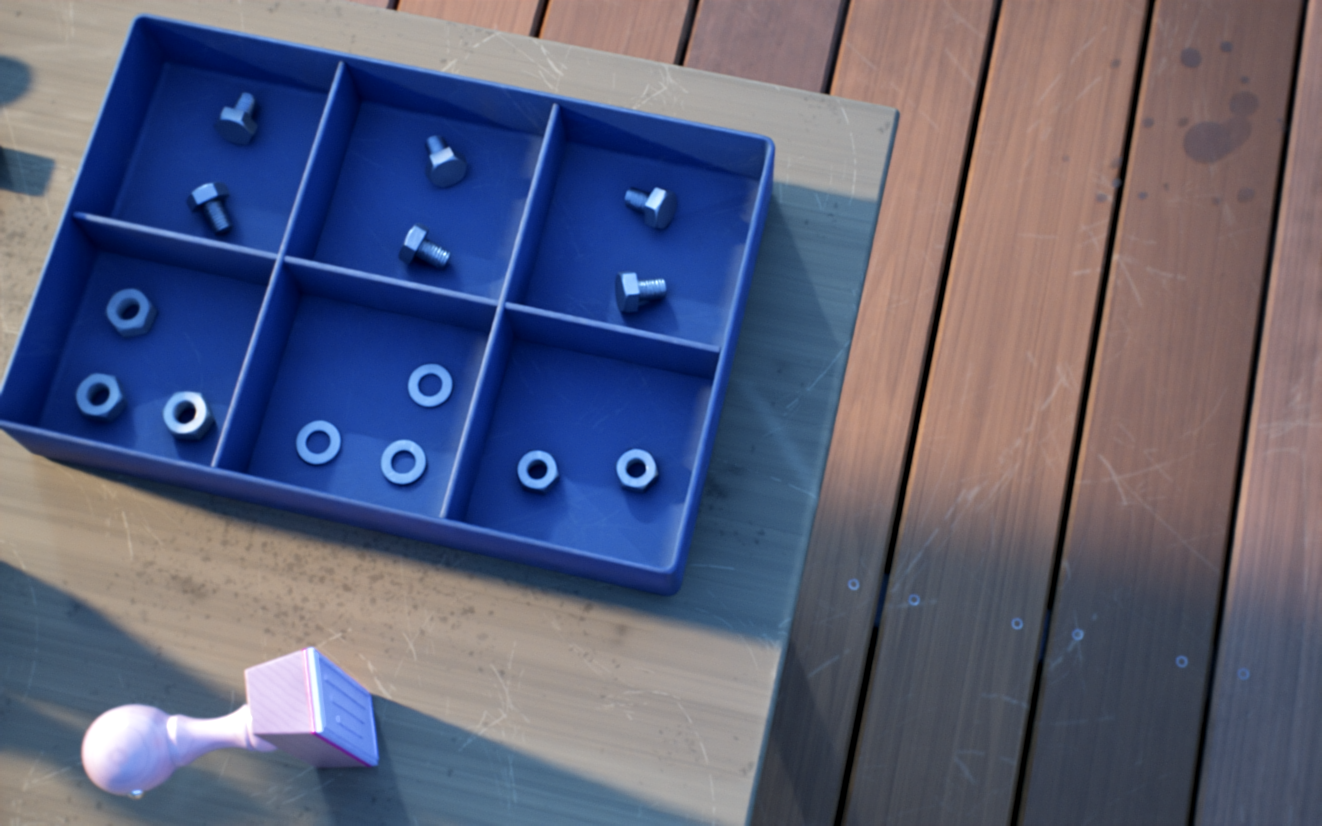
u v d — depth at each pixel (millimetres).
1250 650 1556
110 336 809
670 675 758
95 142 795
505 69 849
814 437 788
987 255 1677
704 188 822
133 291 804
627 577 747
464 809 744
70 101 850
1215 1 1750
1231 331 1646
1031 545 1591
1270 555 1581
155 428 794
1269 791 1519
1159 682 1550
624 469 774
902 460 1619
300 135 837
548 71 848
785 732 1546
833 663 1564
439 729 754
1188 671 1552
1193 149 1703
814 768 1536
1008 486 1608
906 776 1532
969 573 1585
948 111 1723
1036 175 1700
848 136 833
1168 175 1695
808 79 1737
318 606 772
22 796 751
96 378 792
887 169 828
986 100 1727
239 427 765
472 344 802
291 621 770
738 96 841
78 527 786
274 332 785
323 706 660
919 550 1592
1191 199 1687
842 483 1613
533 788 745
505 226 819
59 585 778
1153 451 1613
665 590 755
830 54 1747
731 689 756
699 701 754
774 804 1528
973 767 1533
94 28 862
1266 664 1552
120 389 793
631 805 742
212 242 780
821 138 833
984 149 1710
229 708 759
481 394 757
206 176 832
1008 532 1595
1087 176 1698
